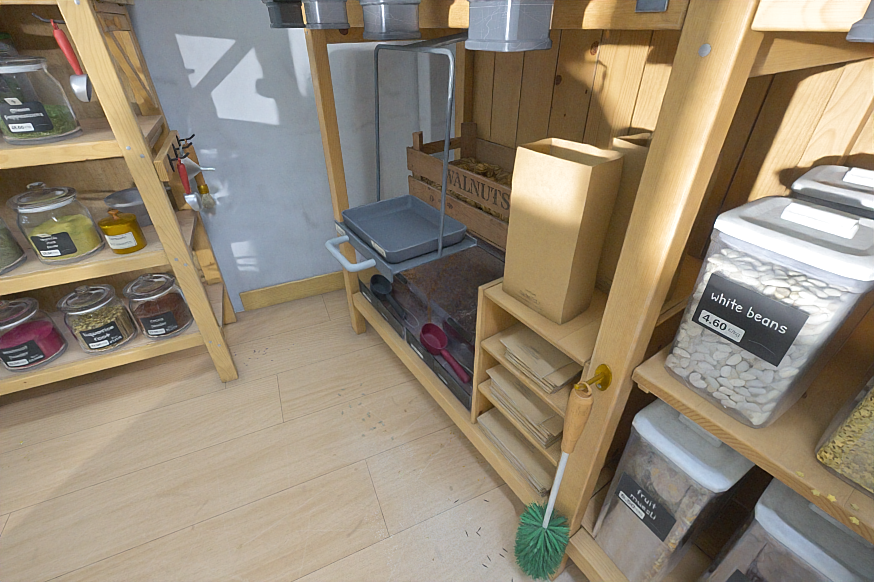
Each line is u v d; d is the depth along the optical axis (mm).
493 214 916
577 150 535
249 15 1053
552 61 919
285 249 1413
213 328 1073
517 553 675
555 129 971
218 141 1167
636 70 772
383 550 797
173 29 1007
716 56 285
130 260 931
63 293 1175
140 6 963
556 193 492
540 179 505
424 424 1044
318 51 894
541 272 560
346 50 1183
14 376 974
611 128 852
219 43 1057
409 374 1193
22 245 989
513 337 677
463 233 578
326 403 1105
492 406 850
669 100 319
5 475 938
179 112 1096
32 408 1102
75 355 1032
